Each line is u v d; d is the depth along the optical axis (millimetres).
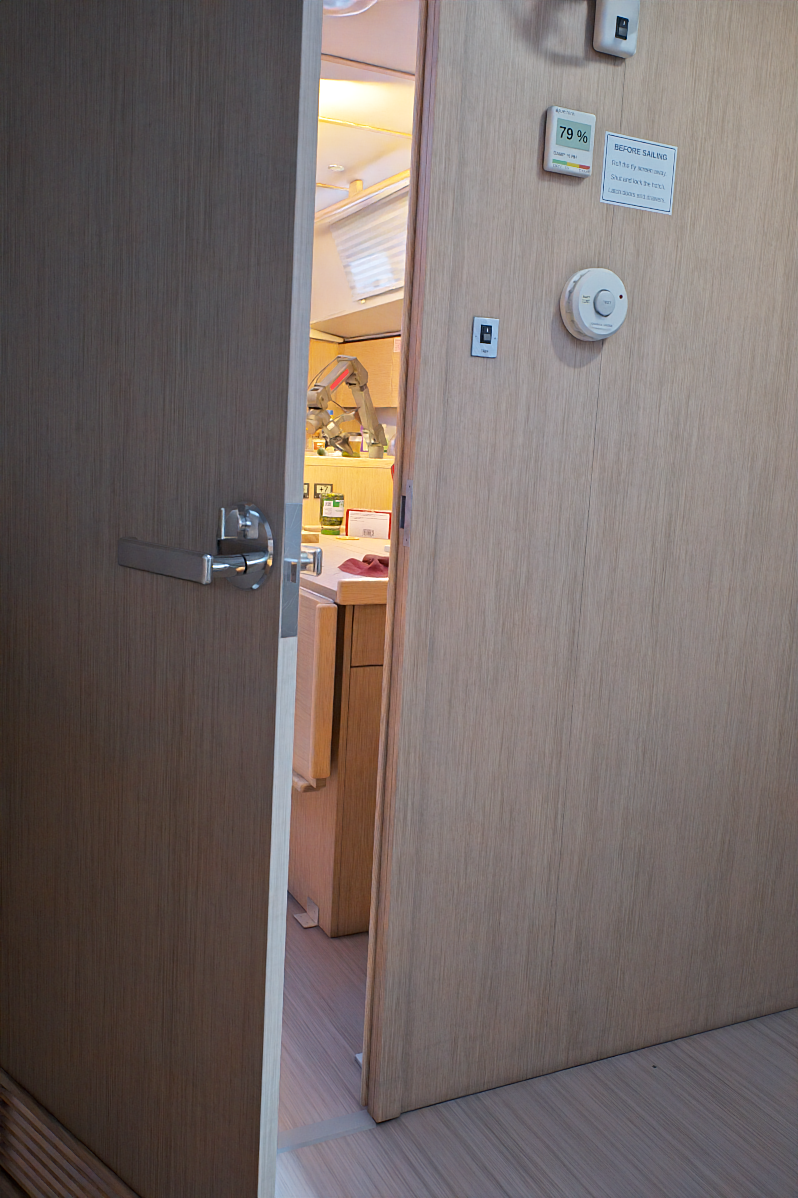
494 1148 1533
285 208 747
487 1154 1519
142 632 911
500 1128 1578
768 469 1723
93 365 933
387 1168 1478
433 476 1433
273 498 779
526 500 1523
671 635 1687
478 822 1577
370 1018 1572
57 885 1049
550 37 1420
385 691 1494
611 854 1706
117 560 930
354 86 2999
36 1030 1104
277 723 798
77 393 954
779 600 1782
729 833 1819
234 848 844
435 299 1391
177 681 881
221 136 789
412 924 1554
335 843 2107
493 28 1381
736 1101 1675
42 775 1053
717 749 1774
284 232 749
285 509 773
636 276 1545
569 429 1536
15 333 1024
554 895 1666
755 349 1669
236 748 833
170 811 903
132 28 855
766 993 1929
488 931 1619
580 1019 1734
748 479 1707
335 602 2076
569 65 1440
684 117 1538
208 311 815
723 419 1663
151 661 905
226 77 780
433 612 1484
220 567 779
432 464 1429
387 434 5736
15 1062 1143
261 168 761
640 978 1780
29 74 970
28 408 1017
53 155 952
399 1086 1574
